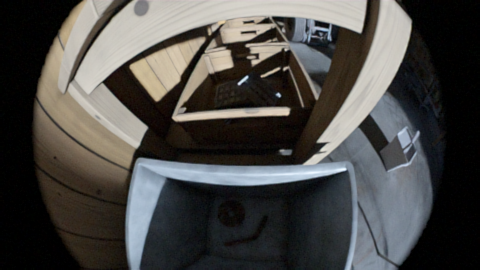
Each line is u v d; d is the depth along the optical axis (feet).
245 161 1.528
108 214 0.675
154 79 1.569
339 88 0.454
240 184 1.009
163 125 1.854
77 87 0.333
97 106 0.571
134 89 1.222
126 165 1.106
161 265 0.689
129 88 1.138
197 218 1.652
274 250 1.546
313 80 3.489
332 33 4.527
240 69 1.968
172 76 2.006
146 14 0.203
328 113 0.594
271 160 1.480
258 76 1.608
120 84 0.989
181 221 1.278
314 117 0.798
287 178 0.741
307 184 0.981
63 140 0.304
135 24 0.219
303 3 0.189
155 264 0.628
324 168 0.636
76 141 0.493
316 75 3.599
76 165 0.439
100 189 0.680
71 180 0.338
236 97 1.648
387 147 1.674
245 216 1.952
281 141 1.460
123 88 1.044
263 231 1.767
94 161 0.674
